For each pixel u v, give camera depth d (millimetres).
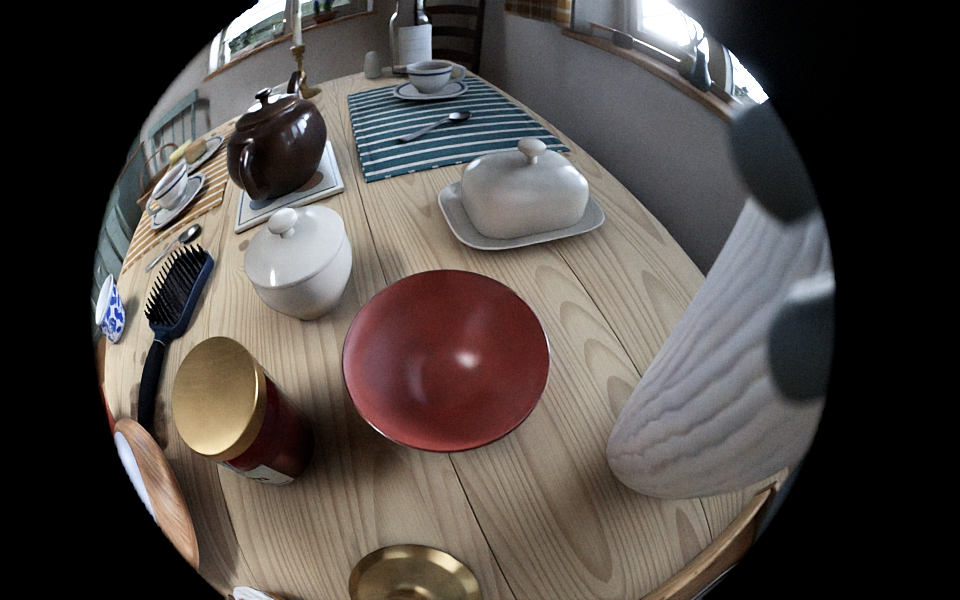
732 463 60
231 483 200
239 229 352
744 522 140
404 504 208
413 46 605
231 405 144
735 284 62
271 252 234
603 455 227
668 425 89
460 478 220
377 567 169
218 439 132
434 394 241
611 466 184
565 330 288
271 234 245
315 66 1239
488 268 325
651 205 842
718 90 527
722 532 164
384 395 216
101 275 833
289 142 315
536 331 217
